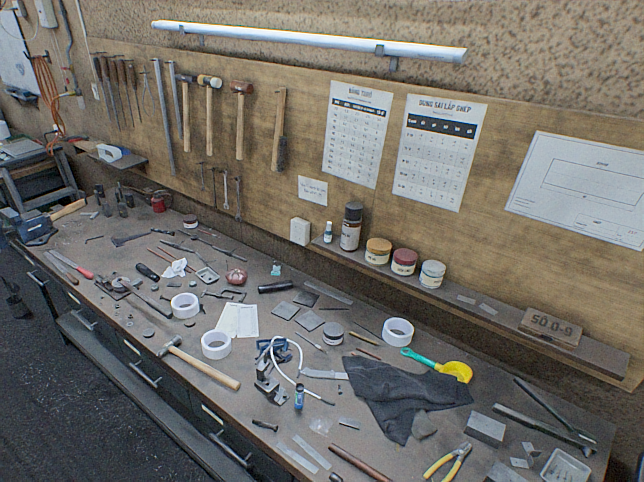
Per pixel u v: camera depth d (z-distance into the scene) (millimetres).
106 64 1961
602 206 946
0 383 2421
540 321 1118
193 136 1820
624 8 803
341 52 1220
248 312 1589
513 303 1202
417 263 1359
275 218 1719
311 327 1510
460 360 1383
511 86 980
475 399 1261
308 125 1385
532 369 1299
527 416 1186
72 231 2099
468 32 986
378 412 1220
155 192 2183
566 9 856
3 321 2844
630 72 838
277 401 1190
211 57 1526
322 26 1220
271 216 1730
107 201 2356
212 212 2060
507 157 1029
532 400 1254
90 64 2157
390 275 1334
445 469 1090
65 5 2052
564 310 1114
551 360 1243
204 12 1489
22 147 2732
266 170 1620
